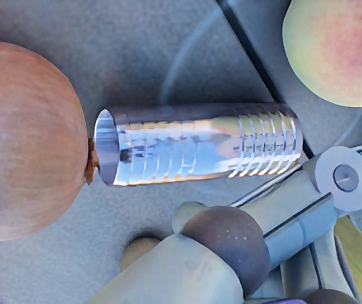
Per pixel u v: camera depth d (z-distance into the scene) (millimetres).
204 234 112
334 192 124
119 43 239
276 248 116
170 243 112
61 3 217
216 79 274
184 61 259
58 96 181
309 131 329
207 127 247
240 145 255
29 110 170
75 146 184
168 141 237
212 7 247
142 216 313
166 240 114
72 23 224
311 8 224
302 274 122
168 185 306
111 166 260
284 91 299
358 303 112
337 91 231
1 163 165
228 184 327
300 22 230
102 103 254
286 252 118
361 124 346
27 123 169
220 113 254
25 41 220
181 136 240
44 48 226
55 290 320
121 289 103
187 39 252
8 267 293
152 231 325
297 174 129
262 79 318
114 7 228
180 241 111
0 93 167
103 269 327
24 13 213
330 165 126
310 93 309
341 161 128
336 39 216
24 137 168
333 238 145
